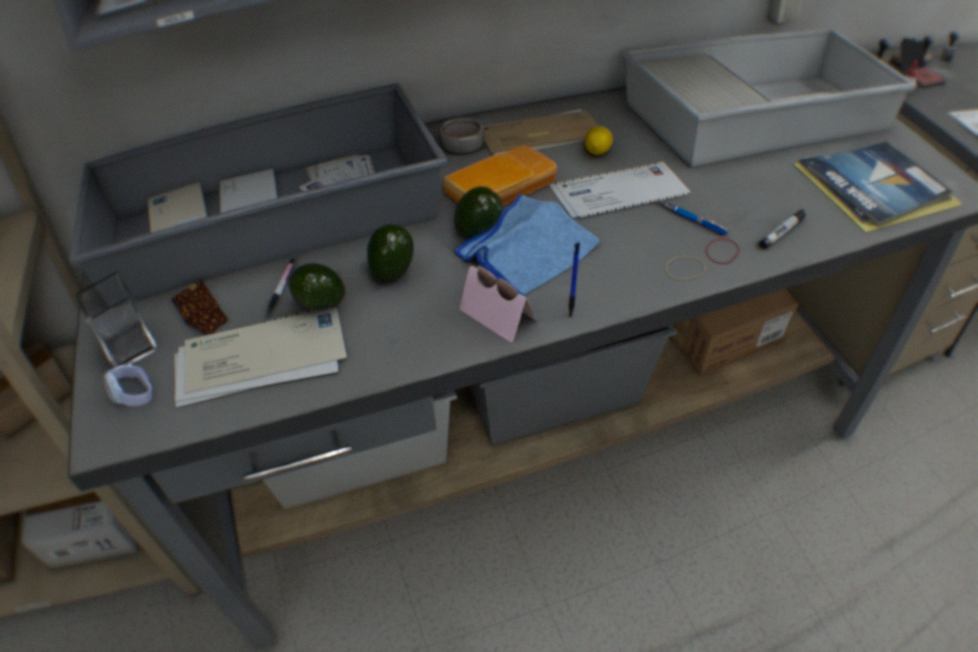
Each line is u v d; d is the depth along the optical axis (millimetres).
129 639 1510
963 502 1742
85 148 1195
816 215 1224
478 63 1398
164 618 1559
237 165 1277
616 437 1698
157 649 1499
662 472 1875
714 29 1533
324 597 1625
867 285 1848
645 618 1581
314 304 1014
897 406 2001
